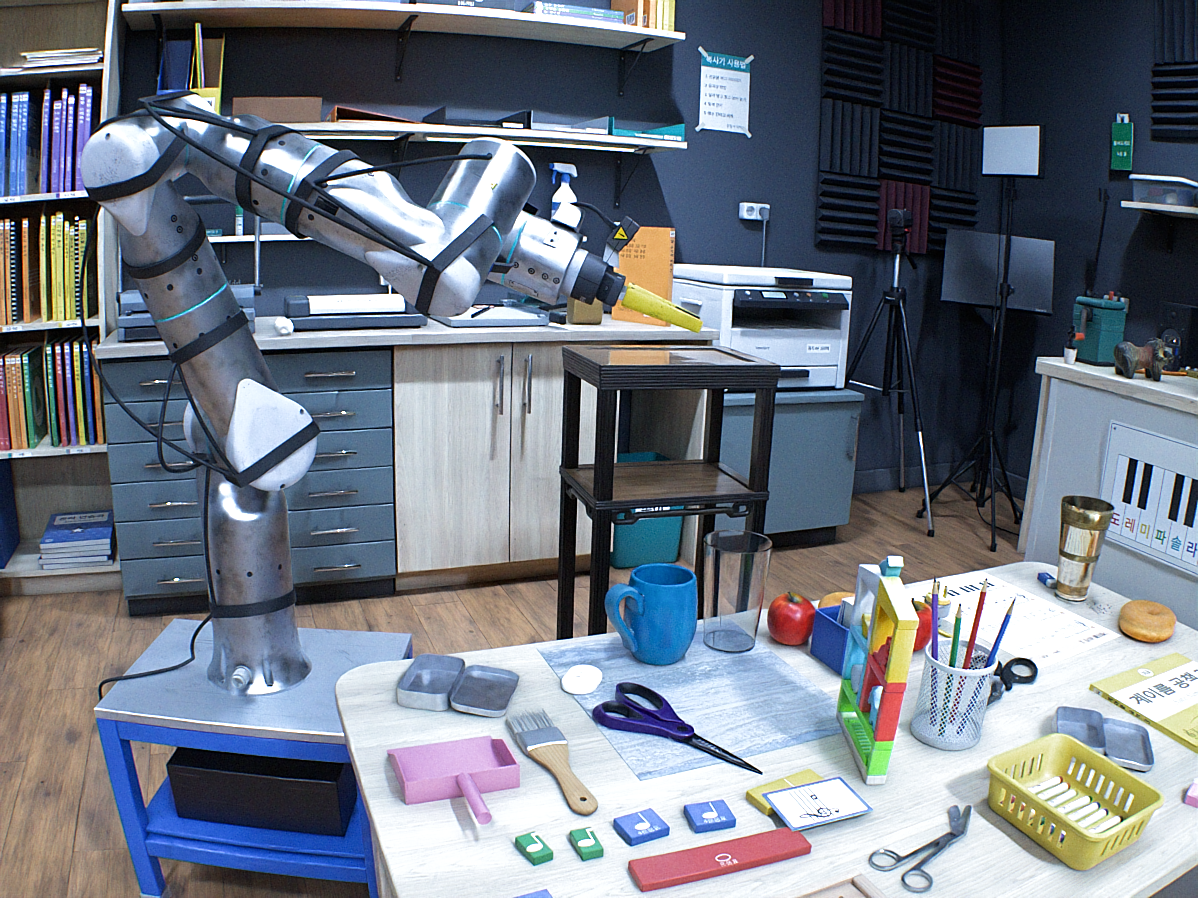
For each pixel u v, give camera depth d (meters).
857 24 3.339
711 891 0.692
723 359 2.026
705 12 3.122
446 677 1.042
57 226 2.226
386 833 0.749
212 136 0.937
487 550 2.708
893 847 0.743
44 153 2.155
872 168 3.526
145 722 1.114
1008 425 3.963
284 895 1.366
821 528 3.261
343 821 1.229
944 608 1.198
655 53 3.094
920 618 1.118
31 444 2.338
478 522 2.676
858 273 3.654
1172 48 2.809
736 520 3.026
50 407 2.337
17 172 2.142
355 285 2.910
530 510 2.730
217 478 1.156
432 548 2.640
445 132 2.582
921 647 1.130
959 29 3.540
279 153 0.932
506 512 2.702
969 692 0.953
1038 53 3.492
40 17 2.256
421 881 0.689
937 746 0.904
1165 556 1.265
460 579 2.768
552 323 2.777
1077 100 3.338
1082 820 0.751
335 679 1.266
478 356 2.553
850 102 3.397
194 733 1.121
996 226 3.899
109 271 2.400
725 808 0.794
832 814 0.780
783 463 3.044
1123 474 1.344
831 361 3.094
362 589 2.630
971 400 4.078
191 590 2.389
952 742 0.899
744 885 0.699
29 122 2.145
